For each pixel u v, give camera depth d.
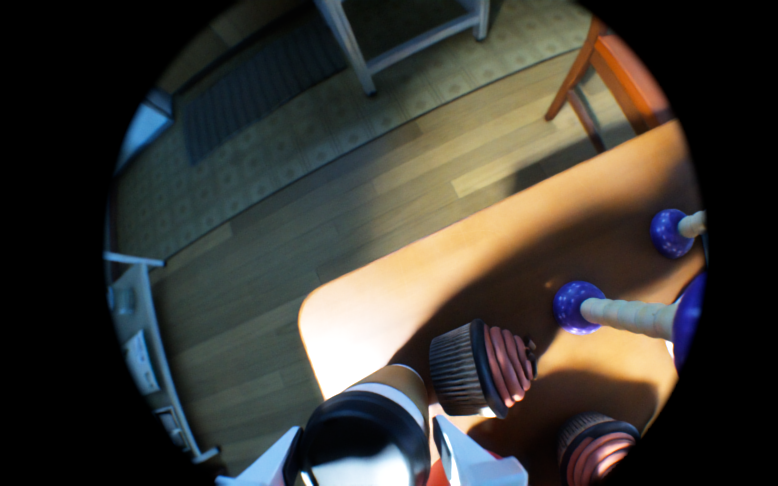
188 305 1.084
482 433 0.196
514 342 0.161
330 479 0.110
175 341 1.072
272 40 1.242
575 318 0.182
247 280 1.044
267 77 1.190
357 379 0.219
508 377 0.147
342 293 0.233
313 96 1.124
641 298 0.189
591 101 0.904
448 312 0.214
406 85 1.048
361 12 1.163
